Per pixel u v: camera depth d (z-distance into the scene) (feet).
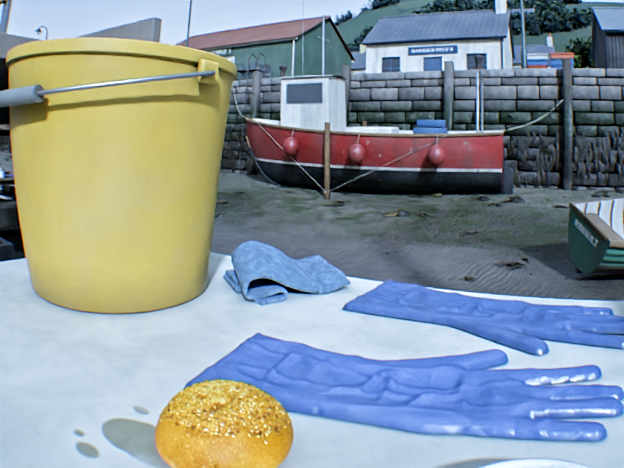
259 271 1.492
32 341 0.927
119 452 0.587
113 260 1.216
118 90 1.185
